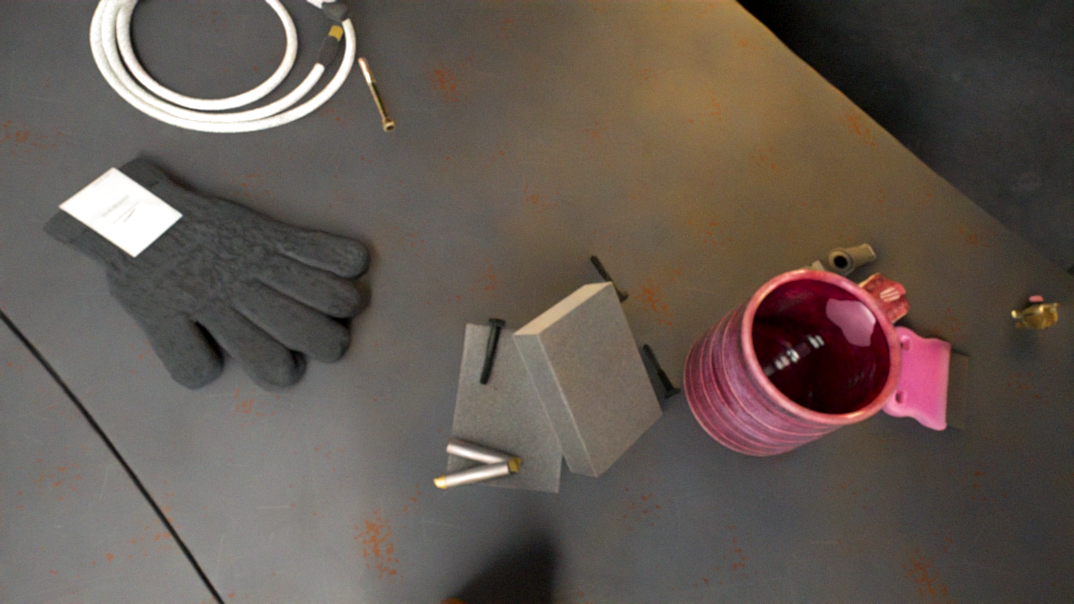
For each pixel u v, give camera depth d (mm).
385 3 542
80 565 375
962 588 420
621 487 419
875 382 368
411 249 464
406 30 534
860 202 520
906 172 535
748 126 536
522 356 374
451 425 422
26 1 501
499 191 489
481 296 457
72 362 413
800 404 446
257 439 406
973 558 428
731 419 397
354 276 446
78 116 474
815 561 416
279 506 394
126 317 426
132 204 435
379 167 486
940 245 513
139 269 420
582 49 547
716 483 427
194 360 403
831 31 1455
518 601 389
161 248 427
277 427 410
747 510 423
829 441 445
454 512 403
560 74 535
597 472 378
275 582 379
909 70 1435
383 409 421
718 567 408
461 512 403
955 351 480
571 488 415
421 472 409
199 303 416
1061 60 1472
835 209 515
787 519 423
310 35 522
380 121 500
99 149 466
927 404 453
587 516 410
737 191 512
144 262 422
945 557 426
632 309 466
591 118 523
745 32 572
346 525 394
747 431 394
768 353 457
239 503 392
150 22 509
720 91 546
